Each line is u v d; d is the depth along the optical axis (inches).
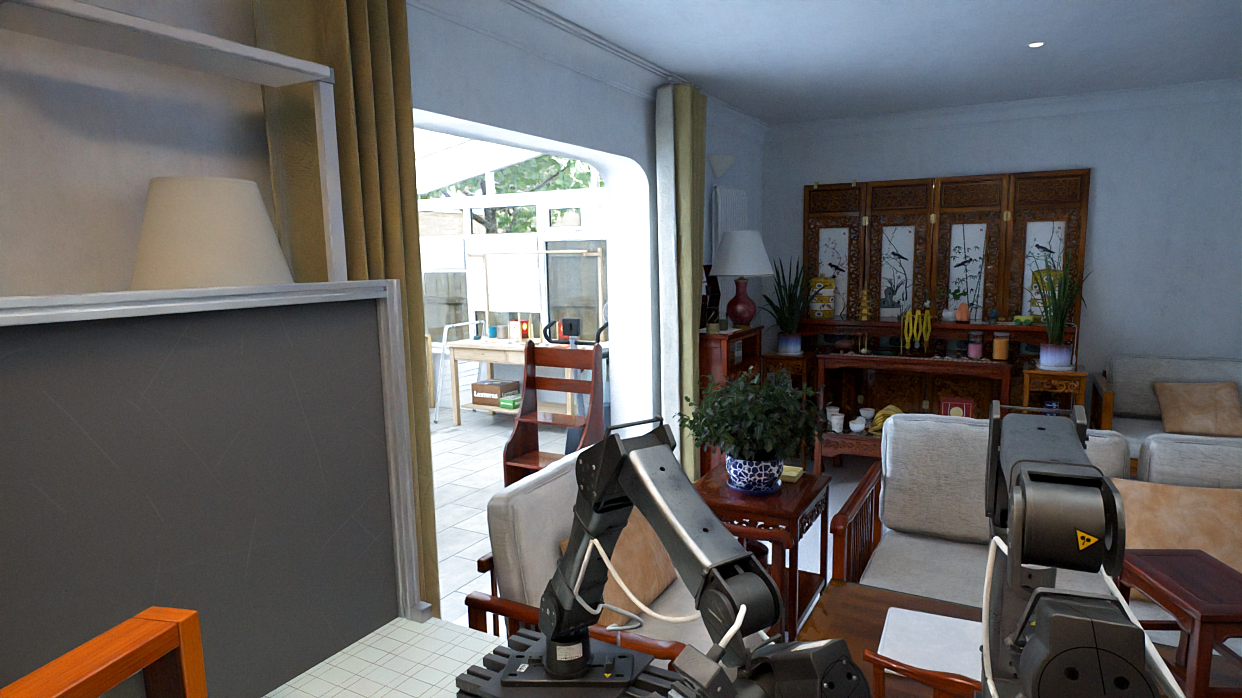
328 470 45.45
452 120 109.16
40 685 20.53
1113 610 16.41
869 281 217.19
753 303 177.18
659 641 70.37
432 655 46.32
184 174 73.19
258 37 72.97
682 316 163.50
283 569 42.98
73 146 64.60
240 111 78.02
